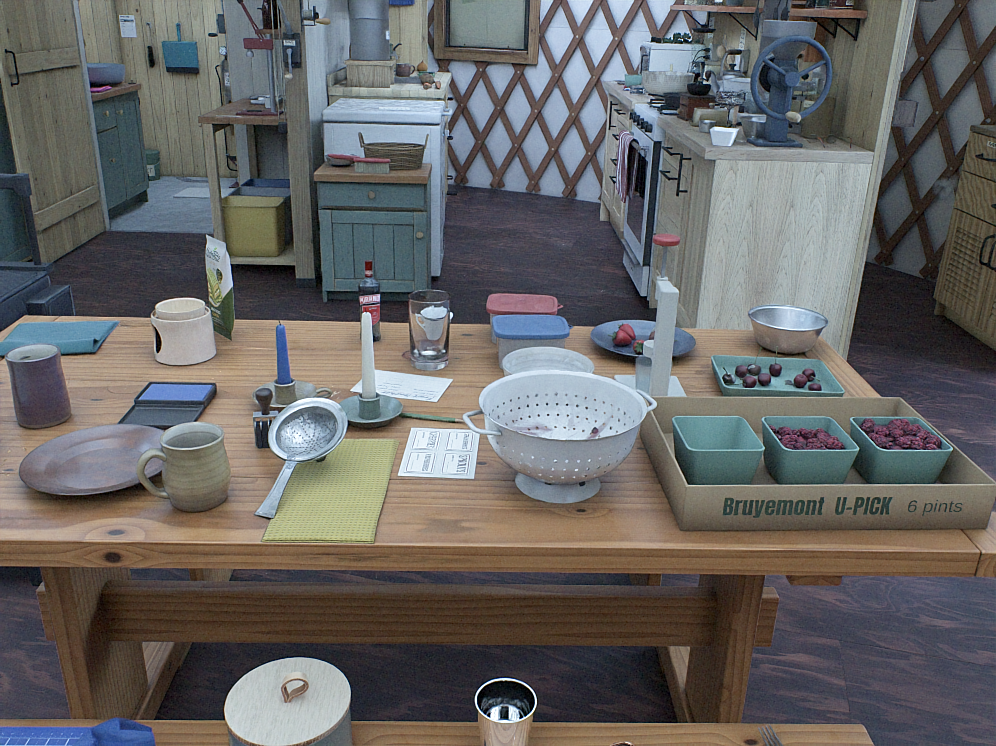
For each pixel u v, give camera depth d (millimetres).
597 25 6195
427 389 1505
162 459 1106
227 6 4937
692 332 1808
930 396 3442
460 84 6777
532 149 6737
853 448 1200
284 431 1225
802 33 3057
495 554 1086
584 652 2029
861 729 1228
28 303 2070
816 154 3158
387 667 1965
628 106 4954
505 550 1084
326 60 4763
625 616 1594
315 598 1565
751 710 1876
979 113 4537
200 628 1584
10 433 1316
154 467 1203
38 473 1179
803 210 3234
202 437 1164
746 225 3251
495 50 6504
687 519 1117
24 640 2012
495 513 1150
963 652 2067
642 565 1097
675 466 1149
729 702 1556
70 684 1510
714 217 3237
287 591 1563
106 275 4579
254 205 4751
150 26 6625
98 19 6444
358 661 1980
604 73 6270
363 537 1084
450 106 6864
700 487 1100
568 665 1988
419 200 4081
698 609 1592
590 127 6457
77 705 1527
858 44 3312
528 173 6786
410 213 4103
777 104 3179
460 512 1149
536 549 1085
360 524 1110
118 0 6554
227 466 1141
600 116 6390
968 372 3684
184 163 7014
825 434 1236
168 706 1839
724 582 1542
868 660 2032
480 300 4377
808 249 3291
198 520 1114
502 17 6439
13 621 2071
